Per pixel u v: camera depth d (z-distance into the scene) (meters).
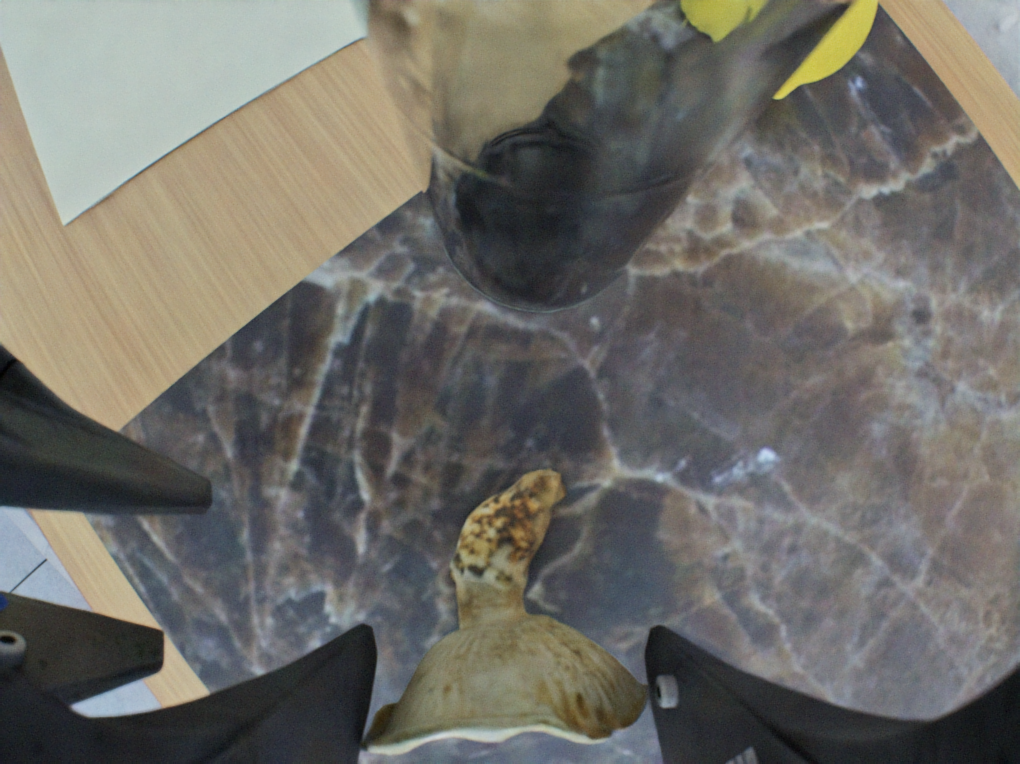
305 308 0.192
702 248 0.195
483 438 0.192
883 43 0.200
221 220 0.194
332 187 0.195
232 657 0.187
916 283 0.197
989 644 0.192
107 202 0.193
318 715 0.101
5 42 0.194
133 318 0.192
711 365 0.194
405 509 0.190
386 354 0.192
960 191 0.199
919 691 0.191
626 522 0.191
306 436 0.190
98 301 0.192
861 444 0.194
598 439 0.192
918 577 0.192
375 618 0.188
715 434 0.193
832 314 0.195
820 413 0.194
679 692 0.115
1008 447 0.195
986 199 0.199
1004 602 0.193
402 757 0.187
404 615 0.189
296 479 0.190
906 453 0.194
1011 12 0.193
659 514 0.192
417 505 0.190
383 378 0.192
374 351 0.192
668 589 0.191
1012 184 0.199
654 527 0.191
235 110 0.195
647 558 0.191
